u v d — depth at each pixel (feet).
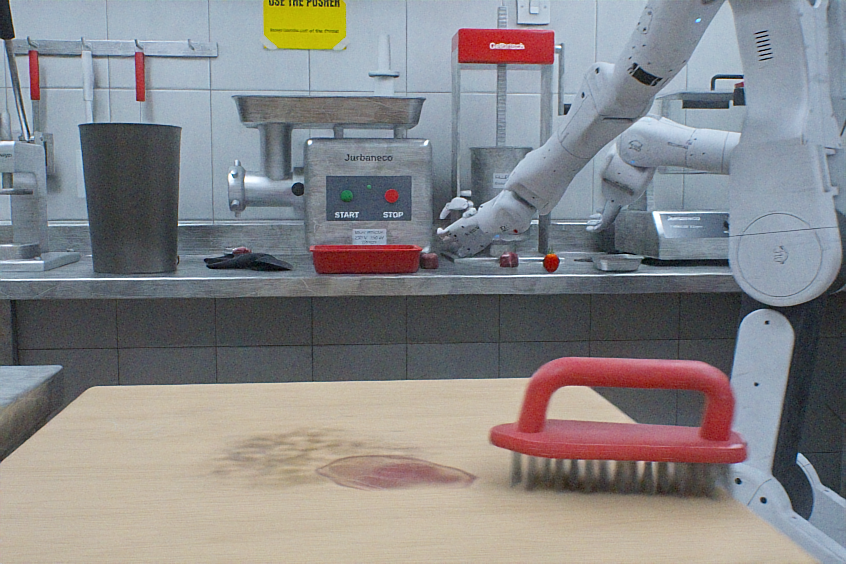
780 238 4.603
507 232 5.971
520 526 1.772
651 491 1.937
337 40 7.882
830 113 4.859
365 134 7.997
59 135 7.750
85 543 1.685
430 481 2.043
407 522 1.793
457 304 8.229
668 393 8.507
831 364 8.634
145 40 7.740
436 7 7.946
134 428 2.490
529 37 7.146
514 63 7.169
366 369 8.208
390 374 8.234
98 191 6.081
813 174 4.482
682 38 4.415
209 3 7.760
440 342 8.249
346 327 8.152
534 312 8.305
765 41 4.678
